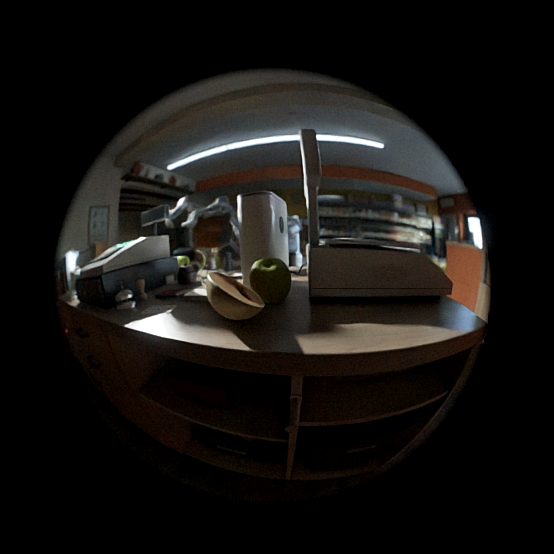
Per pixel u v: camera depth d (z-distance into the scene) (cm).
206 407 44.3
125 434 53.6
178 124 134.1
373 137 194.9
